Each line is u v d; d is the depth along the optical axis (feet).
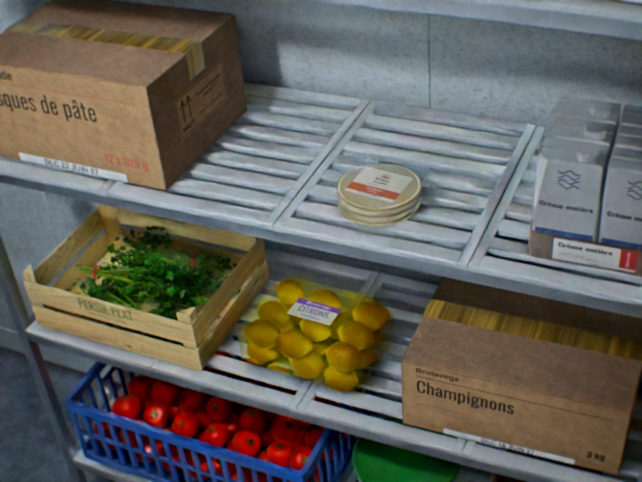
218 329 6.183
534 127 5.555
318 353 5.966
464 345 5.368
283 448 6.860
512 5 3.710
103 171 5.410
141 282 6.153
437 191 5.099
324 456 7.036
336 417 5.711
